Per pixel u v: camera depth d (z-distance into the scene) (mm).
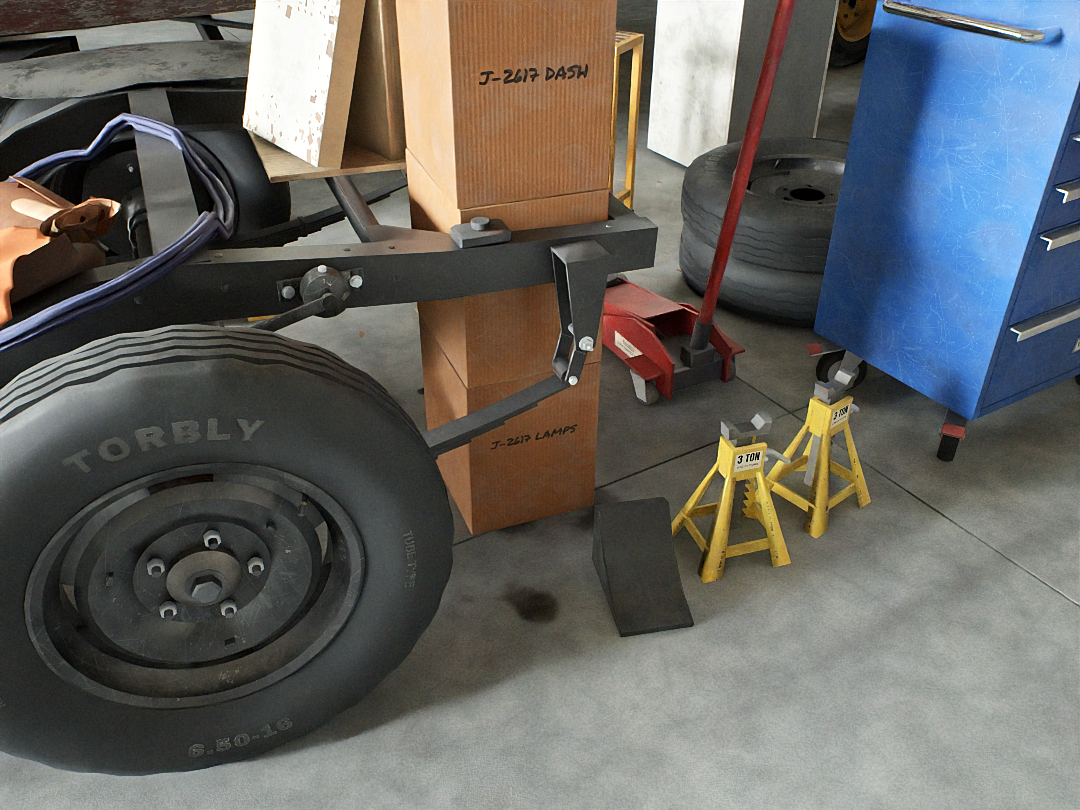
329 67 1758
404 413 1389
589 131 1610
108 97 2114
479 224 1562
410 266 1539
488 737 1586
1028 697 1663
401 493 1352
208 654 1437
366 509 1356
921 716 1627
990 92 1825
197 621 1424
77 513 1211
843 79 4831
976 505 2085
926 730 1604
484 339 1749
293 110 1861
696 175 2797
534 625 1789
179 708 1438
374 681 1535
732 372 2460
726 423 1795
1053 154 1757
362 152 1937
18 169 2163
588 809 1479
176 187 1664
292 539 1383
